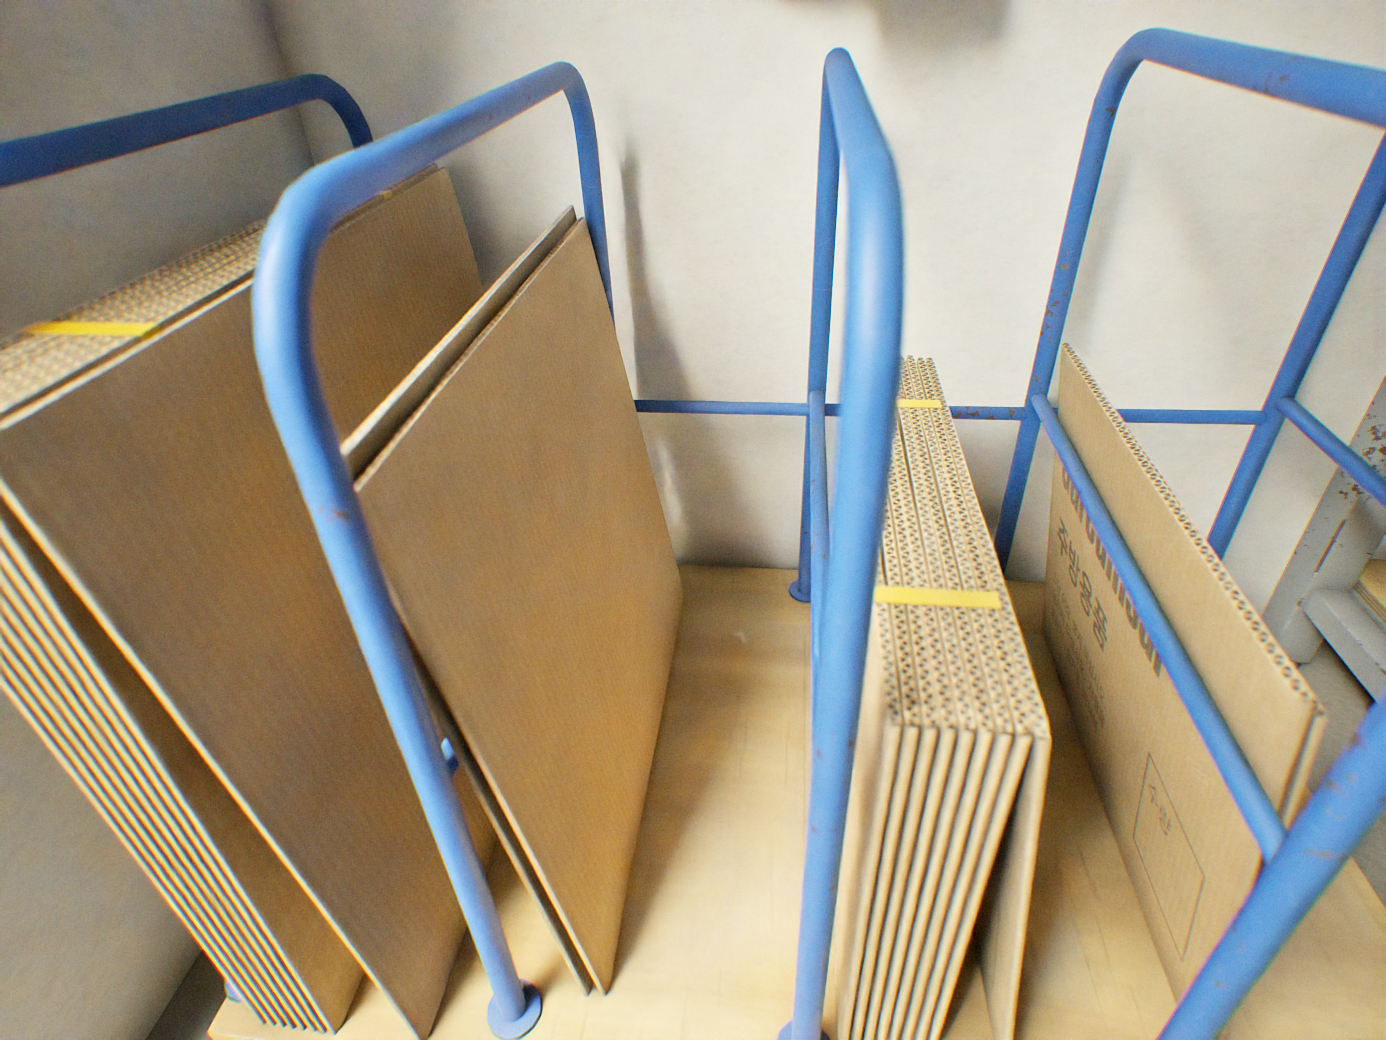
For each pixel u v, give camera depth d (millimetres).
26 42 503
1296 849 347
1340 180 672
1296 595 815
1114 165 689
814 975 462
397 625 360
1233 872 440
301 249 282
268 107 575
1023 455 782
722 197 754
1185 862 507
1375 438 718
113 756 399
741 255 783
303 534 465
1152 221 710
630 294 823
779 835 675
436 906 581
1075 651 723
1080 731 731
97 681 367
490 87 730
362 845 500
